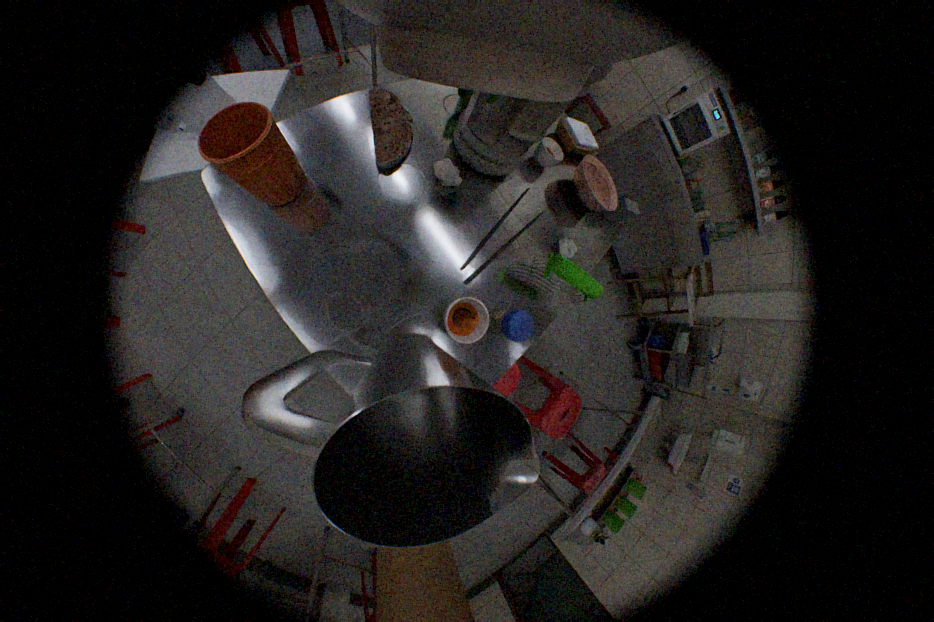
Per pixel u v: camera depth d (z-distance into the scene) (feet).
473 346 0.916
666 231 3.215
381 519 0.232
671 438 4.865
